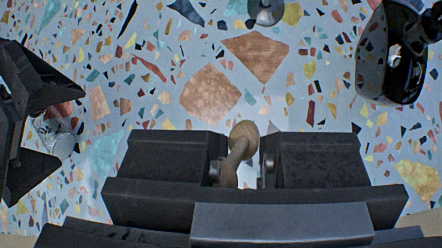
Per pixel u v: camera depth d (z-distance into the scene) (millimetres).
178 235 57
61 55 525
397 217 56
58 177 512
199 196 58
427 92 388
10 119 173
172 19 477
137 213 61
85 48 512
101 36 505
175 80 471
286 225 51
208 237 50
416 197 385
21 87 179
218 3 463
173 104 470
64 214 506
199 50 465
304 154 71
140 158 73
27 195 532
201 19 467
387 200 53
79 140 504
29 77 189
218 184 84
